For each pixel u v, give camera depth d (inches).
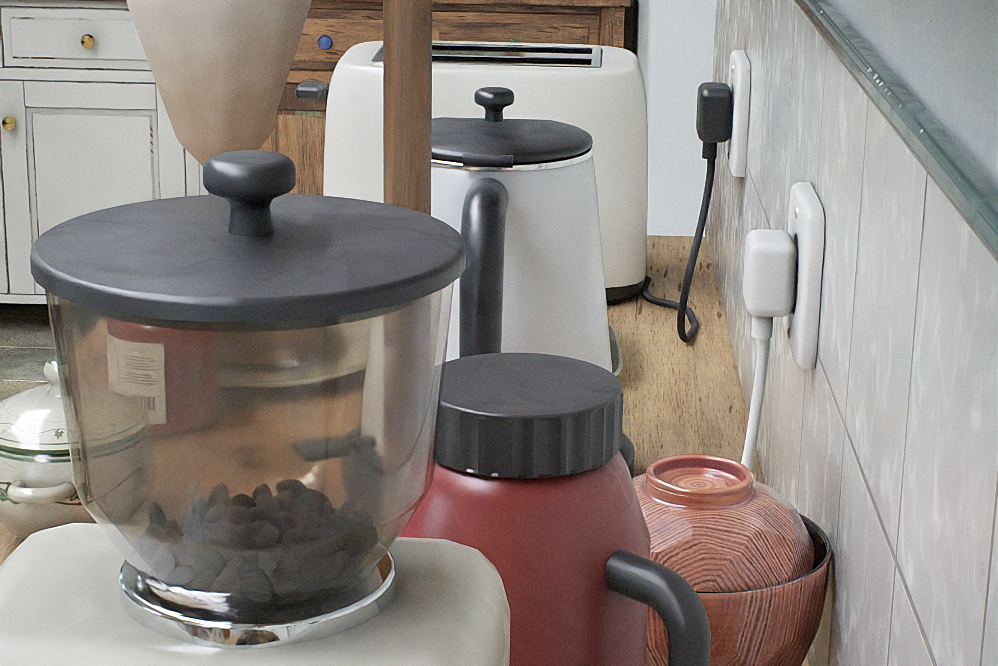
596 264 45.75
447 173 43.98
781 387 45.17
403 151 34.59
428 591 23.16
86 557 23.96
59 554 24.04
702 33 144.62
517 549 28.02
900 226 29.52
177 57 33.36
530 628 28.18
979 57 26.04
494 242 41.44
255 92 33.88
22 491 41.38
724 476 36.47
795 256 39.39
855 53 34.45
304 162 169.56
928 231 27.21
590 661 28.65
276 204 23.50
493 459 28.06
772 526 35.17
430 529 28.53
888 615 29.66
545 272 44.43
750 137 54.76
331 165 62.76
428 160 34.87
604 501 28.55
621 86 61.35
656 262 68.44
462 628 22.53
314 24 165.88
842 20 38.09
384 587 22.65
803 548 35.53
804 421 40.67
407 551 24.27
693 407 53.77
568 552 28.14
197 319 19.79
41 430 42.33
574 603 28.24
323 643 21.80
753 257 39.39
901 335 29.17
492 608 23.66
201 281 20.25
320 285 20.21
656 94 146.06
